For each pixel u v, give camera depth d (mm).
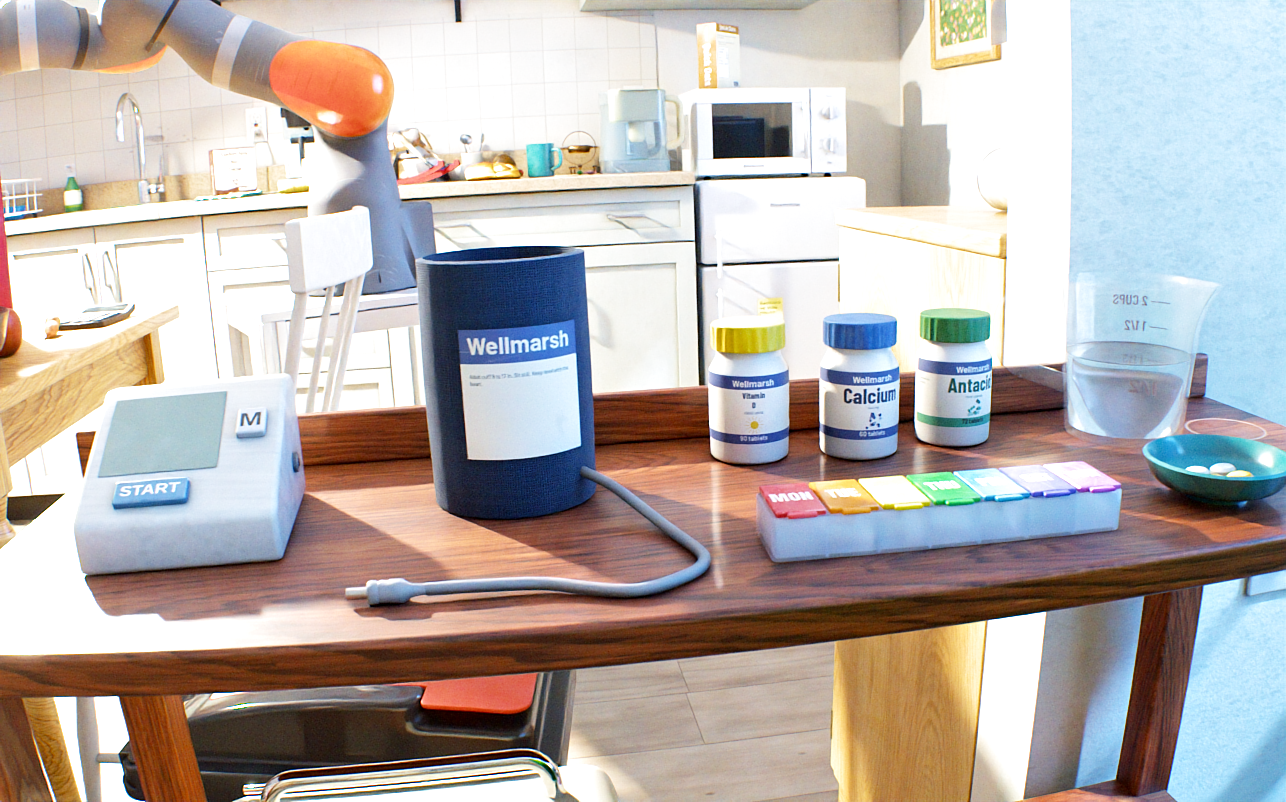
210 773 846
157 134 3156
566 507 566
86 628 421
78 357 1255
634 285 2912
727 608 437
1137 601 823
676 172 2828
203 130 3179
